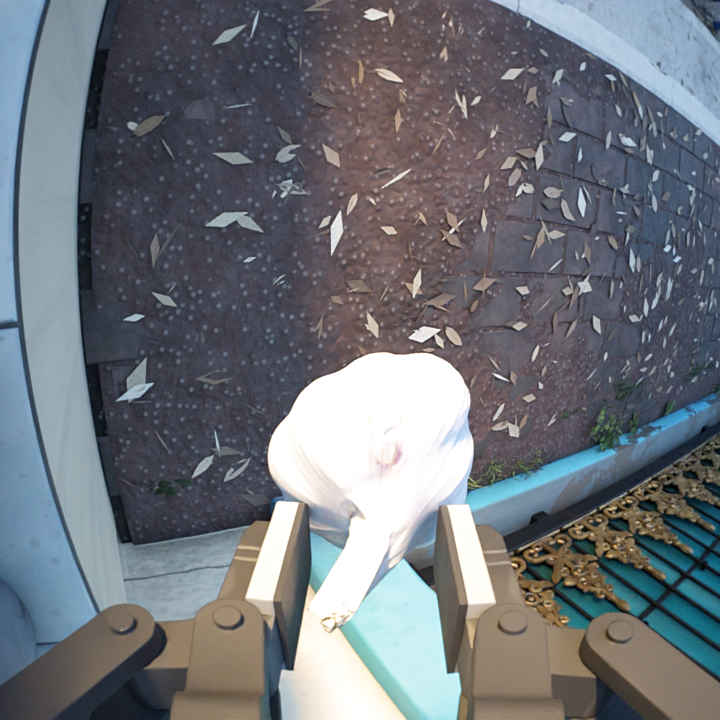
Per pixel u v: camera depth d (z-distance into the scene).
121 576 0.506
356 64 0.576
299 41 0.526
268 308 0.644
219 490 0.697
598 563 0.924
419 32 0.598
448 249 0.762
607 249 0.979
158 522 0.658
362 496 0.108
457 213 0.747
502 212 0.794
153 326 0.573
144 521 0.645
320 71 0.558
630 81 0.860
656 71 0.902
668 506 1.104
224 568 0.641
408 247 0.724
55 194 0.299
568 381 1.048
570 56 0.751
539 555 0.980
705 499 1.128
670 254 1.145
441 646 0.489
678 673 0.052
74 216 0.449
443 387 0.113
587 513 1.090
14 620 0.167
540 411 1.029
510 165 0.766
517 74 0.706
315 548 0.646
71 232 0.427
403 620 0.528
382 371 0.112
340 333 0.714
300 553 0.100
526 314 0.906
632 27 1.061
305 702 0.441
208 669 0.059
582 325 1.014
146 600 0.548
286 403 0.708
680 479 1.231
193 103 0.497
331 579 0.096
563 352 1.007
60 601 0.204
